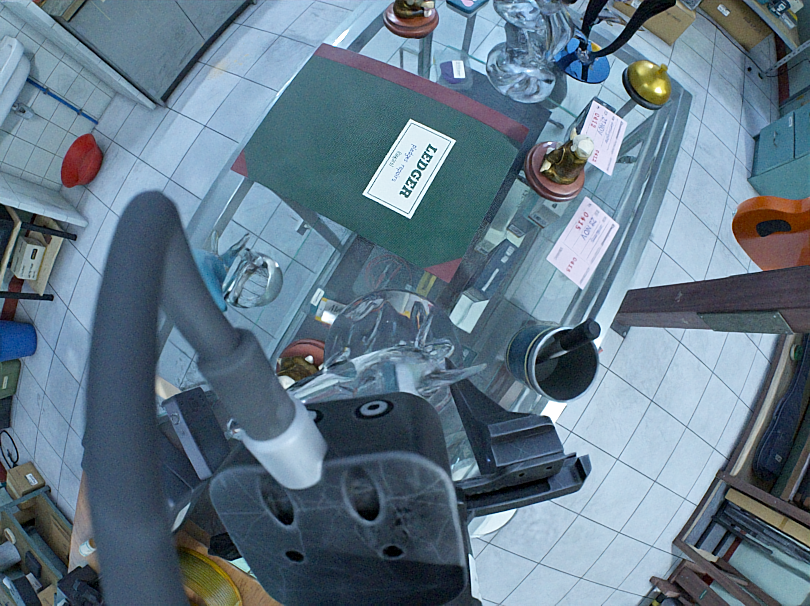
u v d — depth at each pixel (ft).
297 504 0.172
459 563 0.181
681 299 2.708
